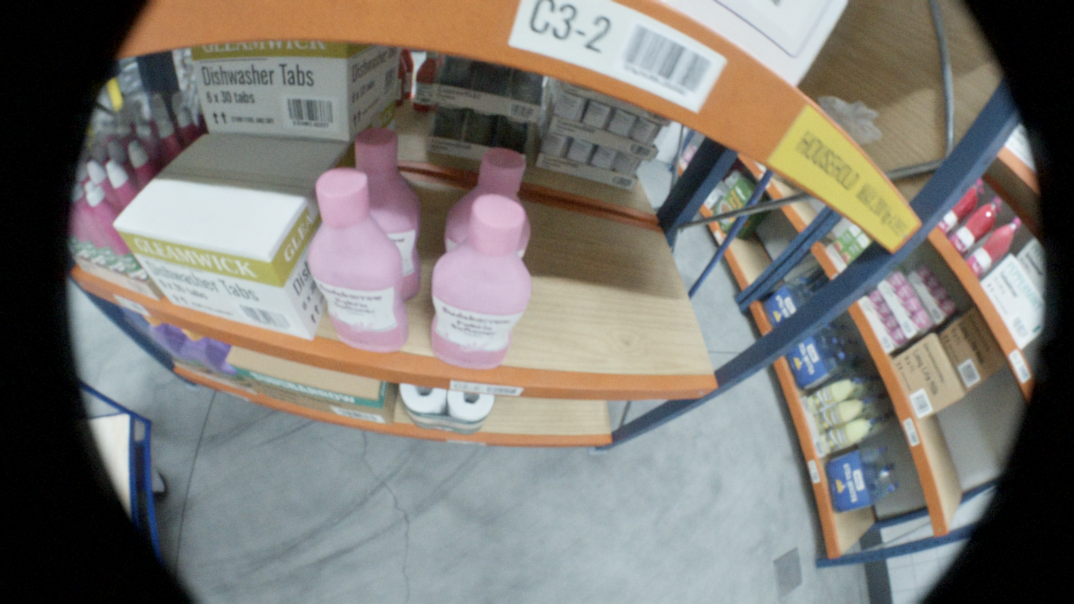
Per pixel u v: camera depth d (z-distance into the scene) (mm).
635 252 745
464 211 365
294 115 344
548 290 585
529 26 123
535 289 577
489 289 315
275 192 294
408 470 778
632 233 793
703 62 136
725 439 1169
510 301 329
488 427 825
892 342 858
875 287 1042
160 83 321
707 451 1110
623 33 126
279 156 332
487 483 832
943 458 589
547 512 822
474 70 671
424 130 816
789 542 879
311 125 364
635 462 1010
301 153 349
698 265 1932
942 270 881
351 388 551
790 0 119
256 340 340
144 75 268
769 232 2154
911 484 772
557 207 762
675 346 595
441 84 627
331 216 237
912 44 223
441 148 751
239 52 246
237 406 656
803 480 1108
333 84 326
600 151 849
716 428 1194
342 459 721
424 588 567
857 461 865
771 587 732
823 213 1267
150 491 283
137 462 301
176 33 71
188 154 270
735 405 1304
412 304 476
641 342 575
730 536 876
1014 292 370
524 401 911
